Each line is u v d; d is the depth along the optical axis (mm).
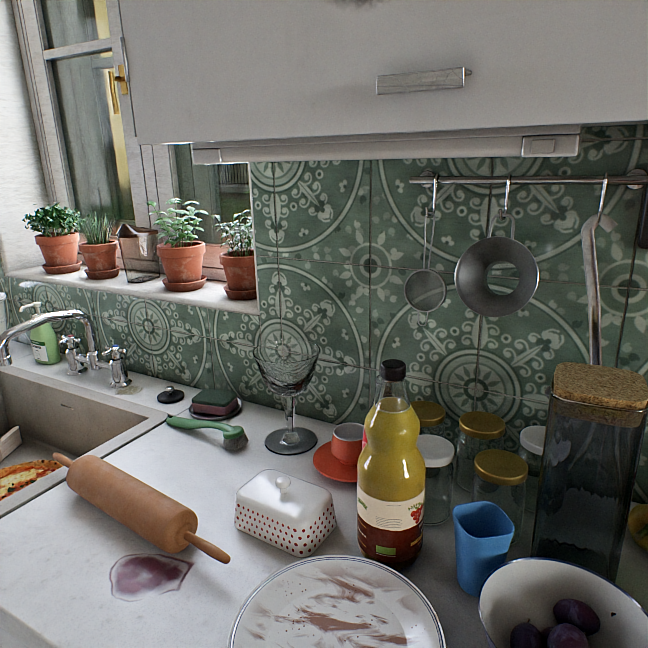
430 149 539
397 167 834
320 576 640
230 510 795
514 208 763
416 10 452
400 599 603
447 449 739
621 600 542
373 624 581
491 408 870
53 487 866
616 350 748
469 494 819
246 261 1109
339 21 489
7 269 1515
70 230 1467
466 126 459
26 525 773
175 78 604
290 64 526
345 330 973
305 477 873
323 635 569
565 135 473
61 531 758
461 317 851
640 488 786
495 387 856
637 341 731
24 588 658
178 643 578
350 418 1026
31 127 1518
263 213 991
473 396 881
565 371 606
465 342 860
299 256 977
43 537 747
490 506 645
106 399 1170
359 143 576
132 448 974
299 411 1089
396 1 459
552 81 417
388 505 629
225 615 612
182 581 663
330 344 999
